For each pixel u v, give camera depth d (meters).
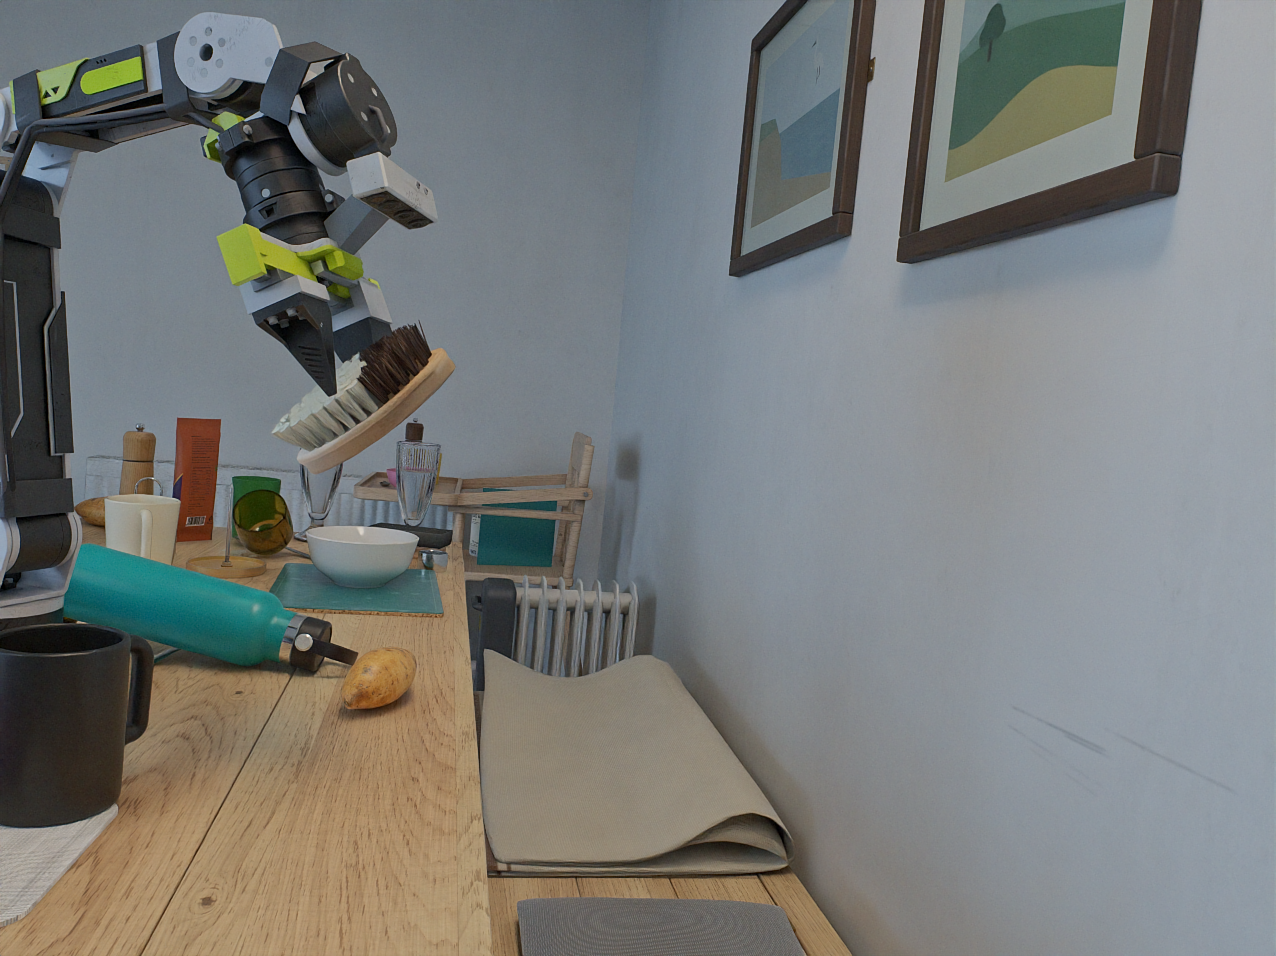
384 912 0.541
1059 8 0.864
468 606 3.062
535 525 2.629
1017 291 0.913
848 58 1.313
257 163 0.683
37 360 0.795
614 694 1.762
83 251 2.784
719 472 1.848
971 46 1.013
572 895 1.164
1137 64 0.757
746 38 1.902
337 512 2.845
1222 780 0.635
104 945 0.487
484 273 2.986
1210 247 0.682
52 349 0.803
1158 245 0.733
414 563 1.588
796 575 1.412
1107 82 0.790
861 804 1.148
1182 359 0.700
